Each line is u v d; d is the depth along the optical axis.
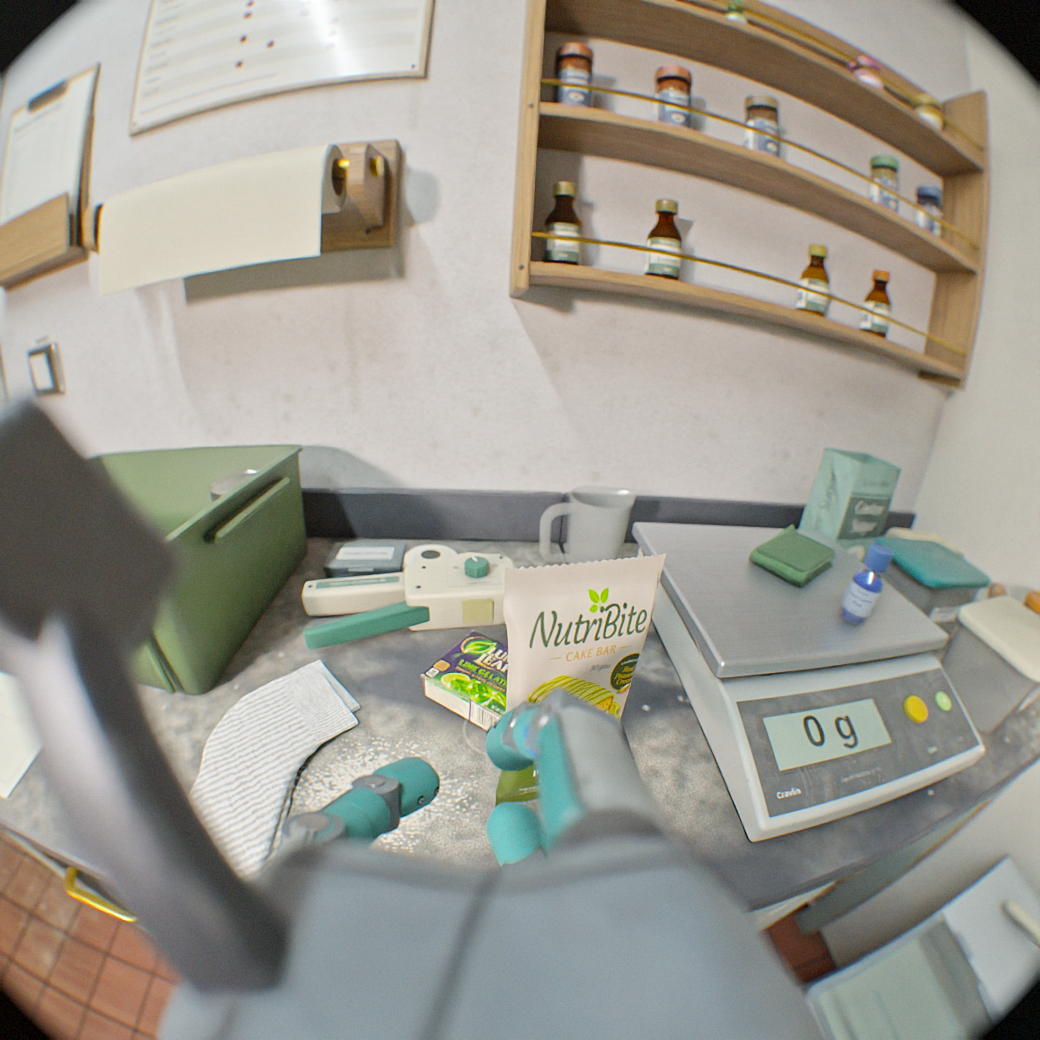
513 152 0.388
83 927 0.466
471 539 0.595
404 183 0.398
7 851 0.514
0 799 0.148
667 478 0.591
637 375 0.523
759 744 0.239
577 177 0.406
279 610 0.422
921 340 0.498
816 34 0.270
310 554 0.536
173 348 0.452
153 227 0.293
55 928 0.424
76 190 0.301
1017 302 0.357
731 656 0.271
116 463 0.465
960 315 0.414
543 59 0.329
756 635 0.292
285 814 0.220
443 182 0.401
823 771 0.220
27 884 0.474
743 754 0.235
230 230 0.311
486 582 0.423
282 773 0.242
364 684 0.341
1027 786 0.318
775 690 0.270
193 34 0.239
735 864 0.204
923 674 0.271
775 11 0.260
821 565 0.368
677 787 0.262
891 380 0.531
